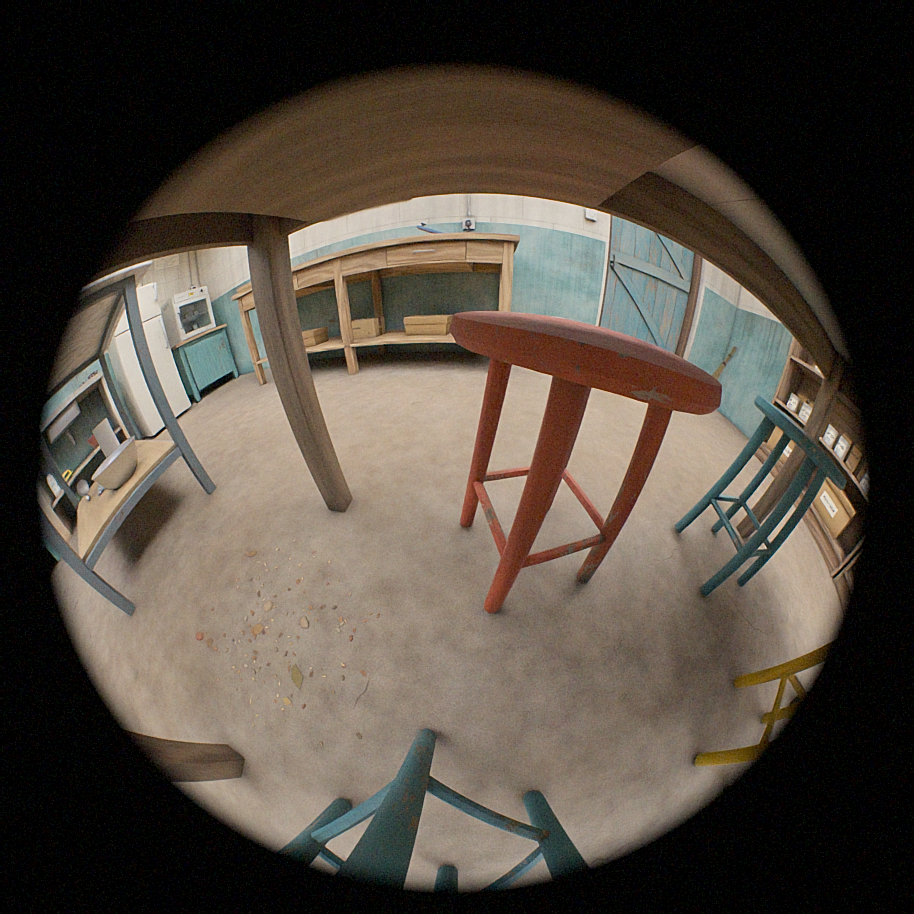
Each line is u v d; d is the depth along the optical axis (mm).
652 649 295
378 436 854
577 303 1408
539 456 204
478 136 60
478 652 345
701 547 447
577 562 470
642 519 547
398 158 89
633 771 119
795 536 340
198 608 319
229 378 2189
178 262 798
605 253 1074
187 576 370
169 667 176
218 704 178
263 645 308
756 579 311
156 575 334
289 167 57
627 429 931
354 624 375
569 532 533
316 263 947
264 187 68
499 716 256
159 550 398
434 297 1568
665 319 1333
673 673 241
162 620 251
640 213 125
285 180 73
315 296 1583
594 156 54
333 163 74
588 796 108
